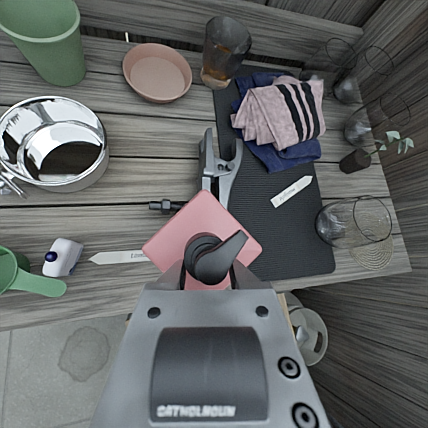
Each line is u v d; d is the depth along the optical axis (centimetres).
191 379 6.9
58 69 35.1
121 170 38.0
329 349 98.1
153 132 41.3
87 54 41.9
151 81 43.4
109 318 105.9
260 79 48.2
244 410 6.6
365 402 82.0
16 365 93.5
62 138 36.8
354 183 50.4
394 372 71.9
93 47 42.5
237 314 10.5
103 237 34.7
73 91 39.4
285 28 47.3
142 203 38.4
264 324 9.9
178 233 18.4
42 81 38.5
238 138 45.1
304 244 42.8
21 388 92.1
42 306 30.7
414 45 61.7
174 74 45.1
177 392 6.7
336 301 93.3
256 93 39.9
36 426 90.4
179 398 6.7
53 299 31.2
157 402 6.7
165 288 13.4
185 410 6.6
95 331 103.2
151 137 40.9
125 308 33.1
